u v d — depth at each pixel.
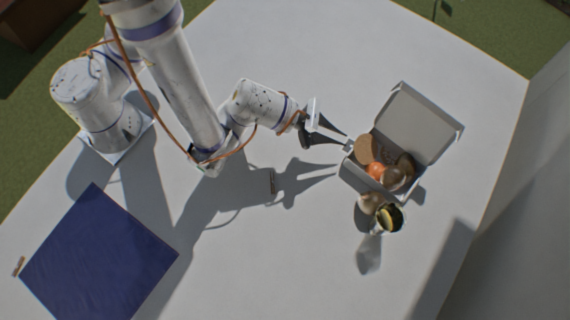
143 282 0.921
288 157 1.081
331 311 0.909
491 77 1.240
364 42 1.276
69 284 0.906
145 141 1.089
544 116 1.185
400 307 0.915
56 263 0.927
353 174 1.065
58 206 0.995
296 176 1.057
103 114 0.909
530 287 0.750
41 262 0.925
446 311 1.118
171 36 0.505
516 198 1.092
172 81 0.595
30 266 0.918
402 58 1.253
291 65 1.220
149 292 0.911
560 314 0.594
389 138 1.045
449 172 1.077
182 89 0.623
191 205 1.012
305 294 0.925
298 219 1.006
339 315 0.905
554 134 1.037
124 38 0.485
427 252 0.976
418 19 1.342
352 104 1.164
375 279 0.944
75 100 0.821
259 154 1.082
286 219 1.005
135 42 0.485
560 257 0.698
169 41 0.519
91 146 1.067
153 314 0.889
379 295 0.927
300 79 1.197
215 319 0.892
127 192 1.021
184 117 0.705
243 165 1.066
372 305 0.916
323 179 1.056
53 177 1.032
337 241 0.984
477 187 1.059
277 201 1.025
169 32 0.492
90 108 0.857
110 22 0.432
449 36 1.313
